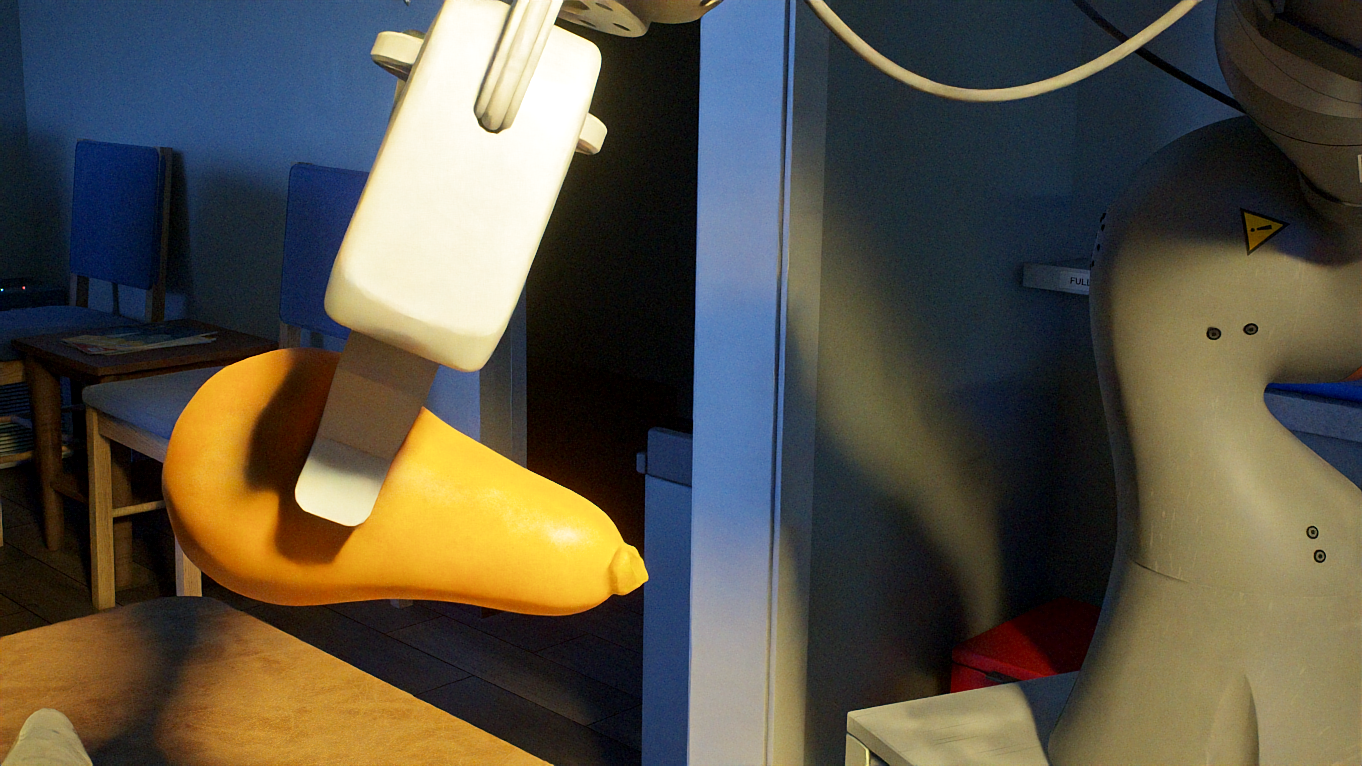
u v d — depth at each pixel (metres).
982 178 1.975
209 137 3.754
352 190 3.196
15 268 4.502
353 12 3.268
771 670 1.807
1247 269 0.911
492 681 2.911
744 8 1.693
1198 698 0.960
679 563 2.128
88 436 3.193
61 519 3.623
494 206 0.304
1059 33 2.053
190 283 3.917
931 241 1.916
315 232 3.300
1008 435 2.117
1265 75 0.788
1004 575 2.167
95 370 3.248
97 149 3.988
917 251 1.898
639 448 4.646
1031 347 2.125
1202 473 0.949
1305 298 0.907
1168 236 0.934
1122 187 0.990
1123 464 1.000
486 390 3.147
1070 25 2.070
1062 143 2.101
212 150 3.752
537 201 0.306
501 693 2.857
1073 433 2.187
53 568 3.501
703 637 1.872
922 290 1.918
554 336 5.450
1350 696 0.951
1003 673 1.942
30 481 4.185
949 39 1.878
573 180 5.271
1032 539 2.207
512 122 0.304
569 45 0.315
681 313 4.992
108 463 3.204
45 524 3.616
